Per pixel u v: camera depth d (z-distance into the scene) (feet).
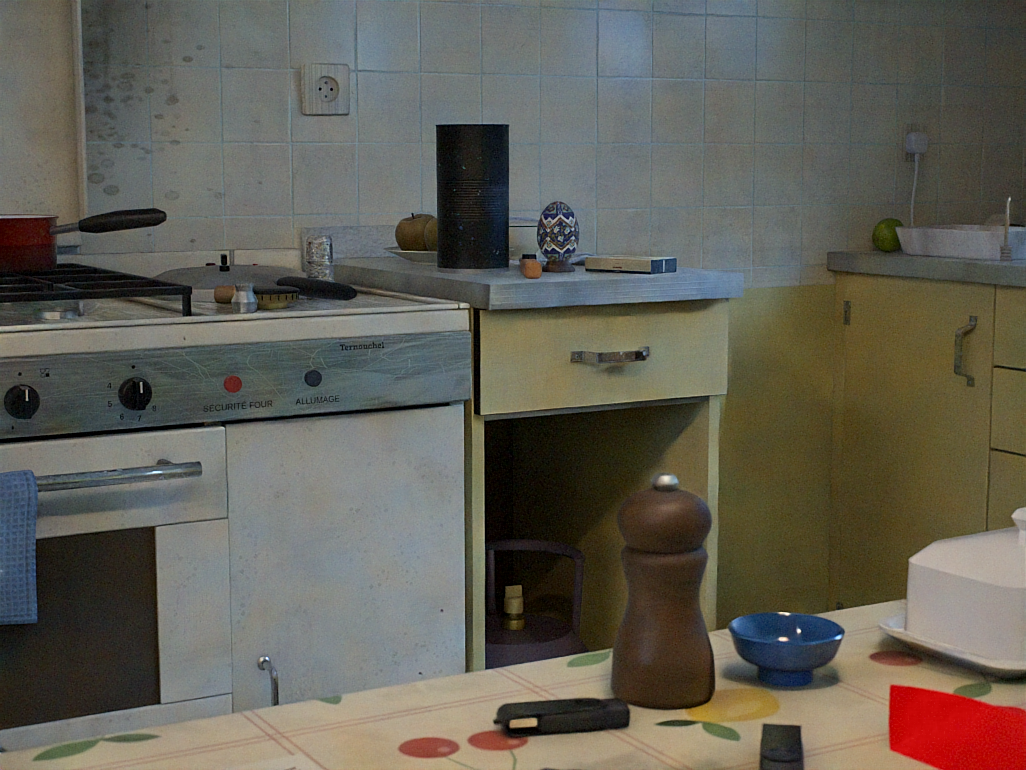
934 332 9.579
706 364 7.546
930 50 10.455
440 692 2.989
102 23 7.950
